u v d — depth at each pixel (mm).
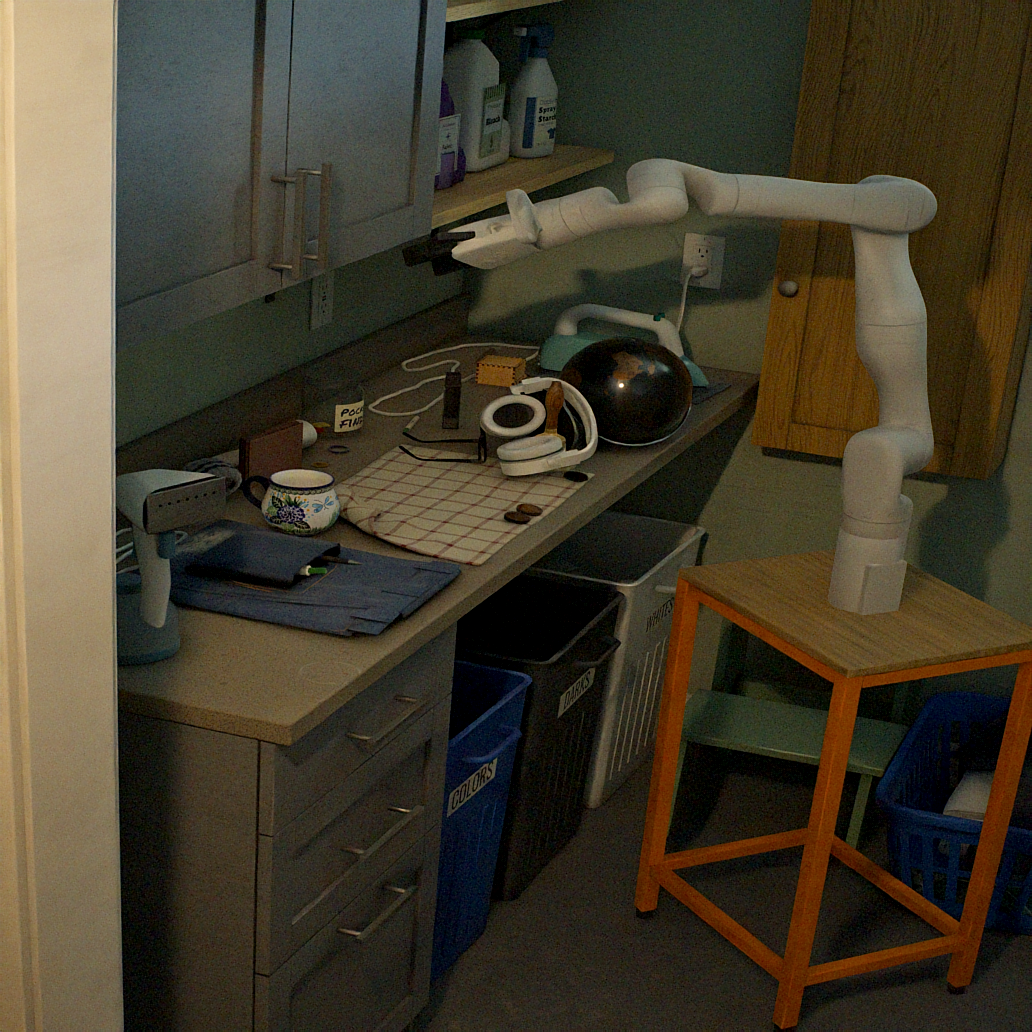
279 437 3133
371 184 2820
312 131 2633
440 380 3711
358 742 2626
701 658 4154
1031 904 3565
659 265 3842
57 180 1547
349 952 2807
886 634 3060
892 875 3607
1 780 1725
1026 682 3104
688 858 3535
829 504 3924
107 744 1837
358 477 3191
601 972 3395
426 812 2909
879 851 3826
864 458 3029
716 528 4025
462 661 3328
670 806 3460
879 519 3061
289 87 2536
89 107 1558
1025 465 3761
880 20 3384
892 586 3123
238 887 2517
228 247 2523
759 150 3688
